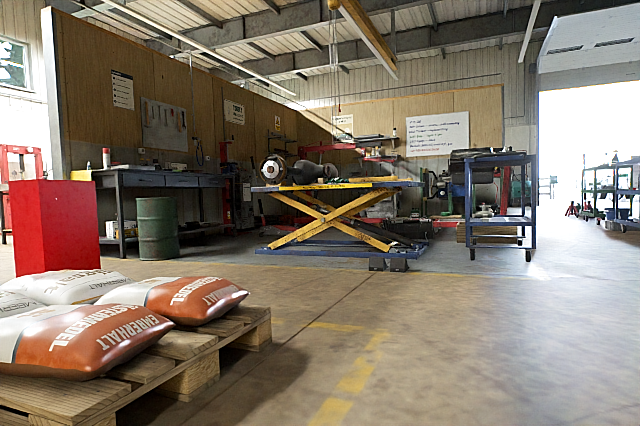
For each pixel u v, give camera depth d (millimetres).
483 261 3091
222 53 11924
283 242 3825
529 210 9789
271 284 2532
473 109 7473
